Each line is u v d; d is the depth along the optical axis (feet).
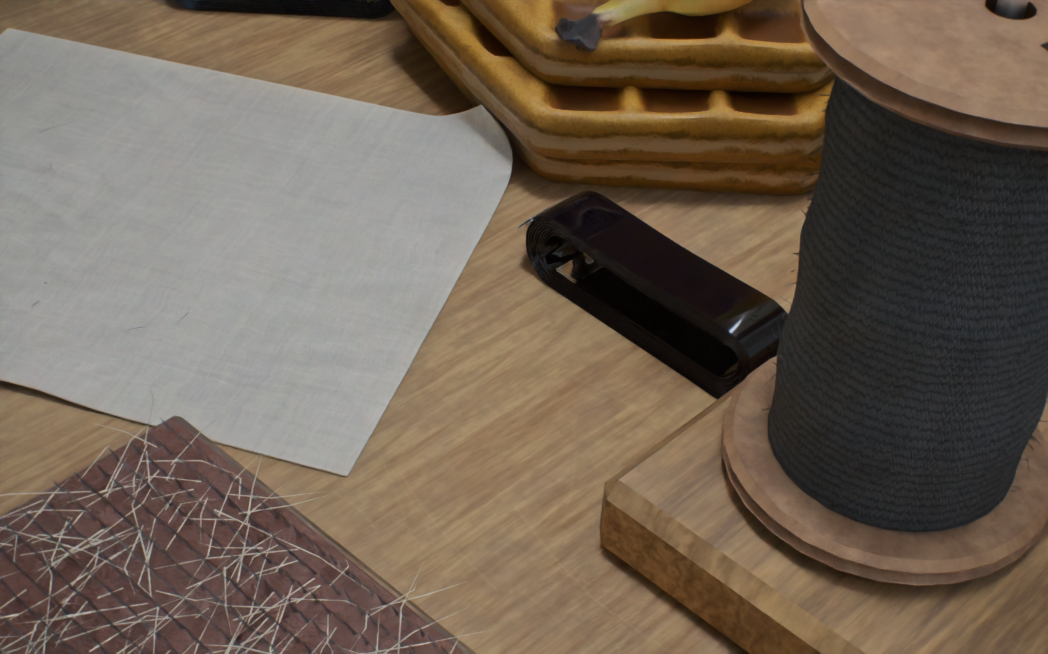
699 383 1.439
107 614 1.149
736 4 1.594
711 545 1.186
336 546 1.222
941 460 1.100
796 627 1.141
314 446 1.351
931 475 1.115
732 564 1.175
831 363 1.103
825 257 1.071
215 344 1.446
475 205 1.638
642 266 1.445
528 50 1.615
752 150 1.615
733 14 1.642
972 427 1.090
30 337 1.432
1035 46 0.948
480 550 1.275
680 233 1.625
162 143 1.697
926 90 0.906
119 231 1.554
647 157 1.625
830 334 1.092
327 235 1.585
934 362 1.049
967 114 0.899
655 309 1.485
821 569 1.173
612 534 1.251
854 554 1.142
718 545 1.186
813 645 1.133
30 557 1.187
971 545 1.151
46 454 1.333
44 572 1.158
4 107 1.730
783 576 1.166
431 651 1.138
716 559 1.182
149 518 1.224
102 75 1.797
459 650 1.140
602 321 1.505
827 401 1.119
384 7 1.925
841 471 1.143
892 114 0.968
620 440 1.382
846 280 1.055
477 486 1.330
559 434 1.384
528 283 1.548
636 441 1.382
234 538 1.212
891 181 0.981
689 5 1.583
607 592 1.247
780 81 1.612
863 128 0.993
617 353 1.473
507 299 1.526
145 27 1.893
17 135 1.677
